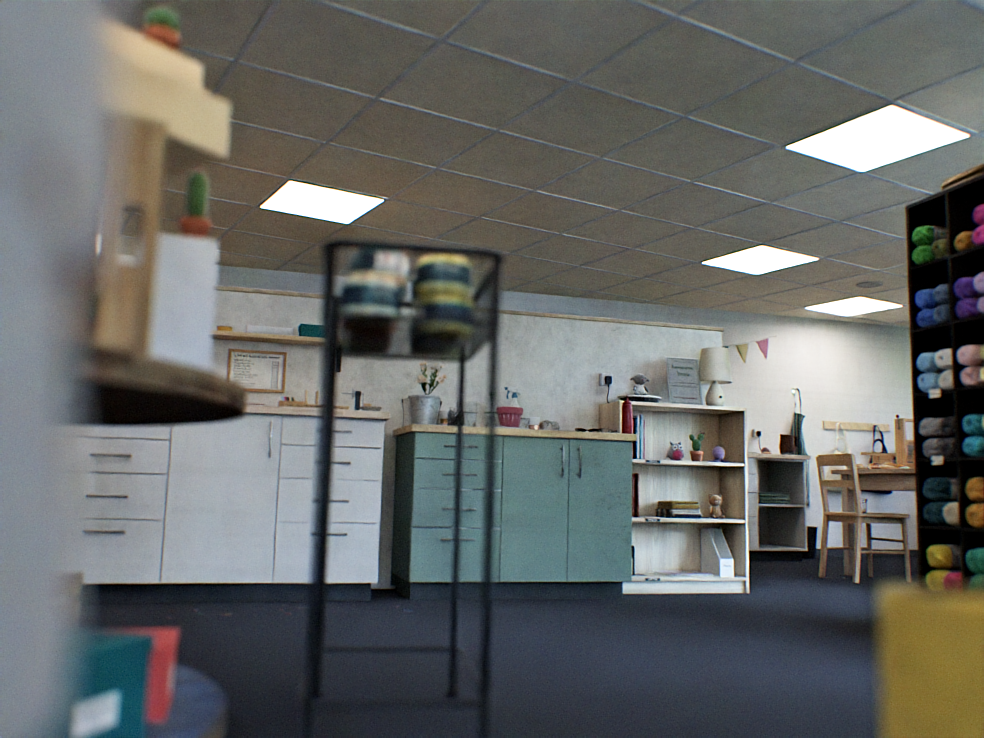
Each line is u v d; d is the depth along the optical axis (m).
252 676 2.530
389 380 4.905
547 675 2.652
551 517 4.490
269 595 4.120
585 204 5.353
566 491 4.529
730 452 5.268
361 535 4.200
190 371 1.641
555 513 4.499
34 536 0.365
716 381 5.289
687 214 5.491
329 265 1.864
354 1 3.172
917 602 0.957
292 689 2.384
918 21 3.203
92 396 1.717
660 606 4.330
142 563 3.923
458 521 2.402
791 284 7.234
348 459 4.227
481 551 4.370
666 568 5.200
